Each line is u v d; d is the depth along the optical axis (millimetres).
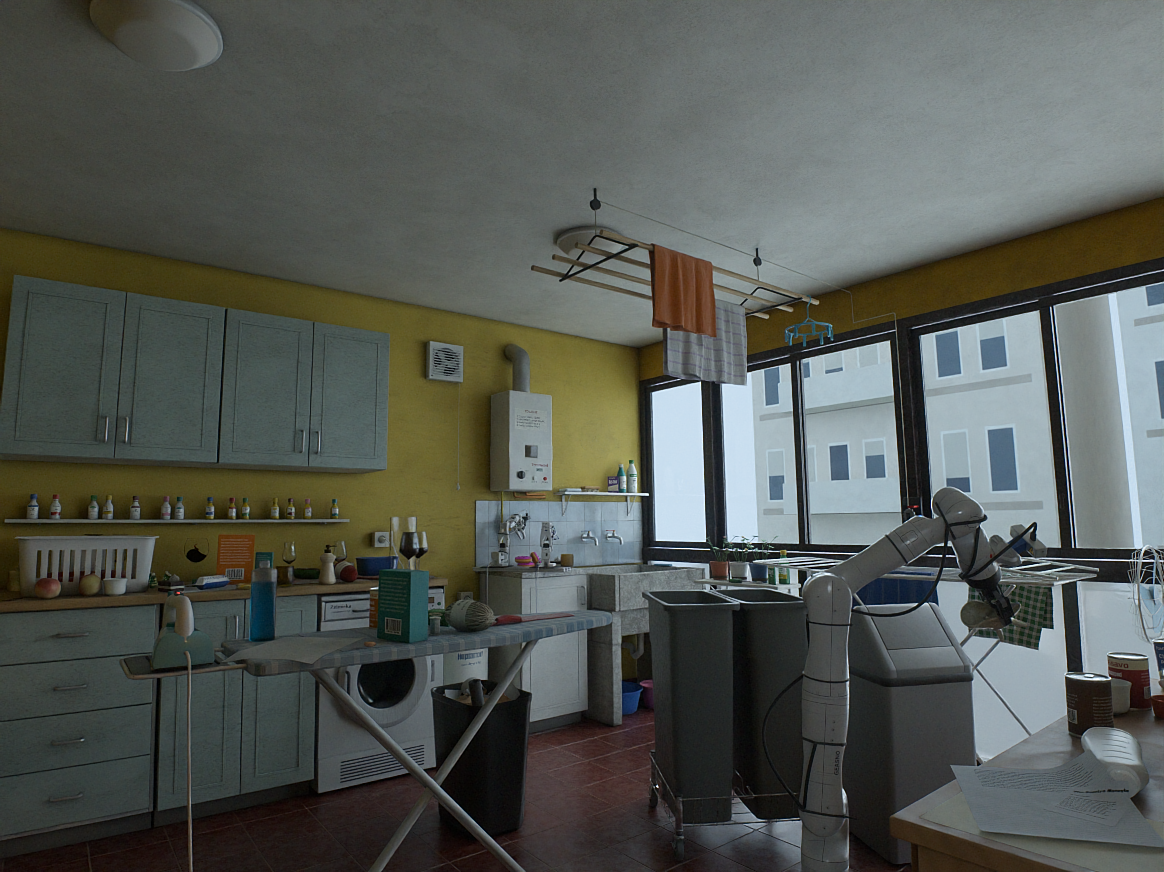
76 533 2956
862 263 3472
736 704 2593
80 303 2786
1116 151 2365
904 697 2309
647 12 1725
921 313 3487
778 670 2431
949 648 2405
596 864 2320
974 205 2811
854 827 2466
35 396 2661
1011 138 2298
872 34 1799
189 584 3006
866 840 2388
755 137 2311
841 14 1727
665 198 2758
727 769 2392
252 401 3169
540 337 4627
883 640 2403
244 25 1739
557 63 1923
